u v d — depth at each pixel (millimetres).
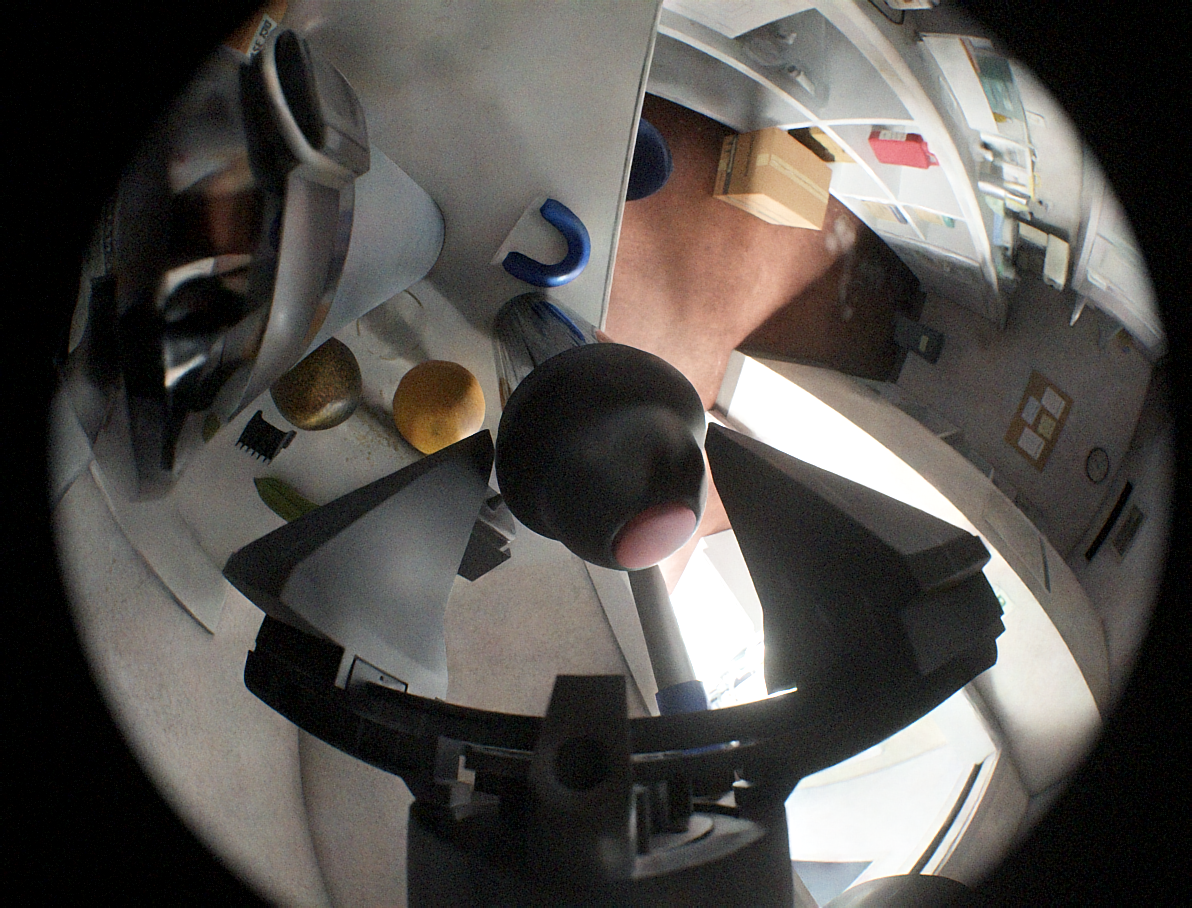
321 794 180
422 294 210
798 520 58
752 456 74
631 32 116
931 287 1537
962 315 1468
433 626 67
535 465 98
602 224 230
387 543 54
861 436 919
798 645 56
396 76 90
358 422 242
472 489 89
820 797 1245
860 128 519
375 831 174
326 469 248
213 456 169
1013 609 346
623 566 98
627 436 88
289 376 140
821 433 1083
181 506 156
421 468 69
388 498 55
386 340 217
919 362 1973
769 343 1551
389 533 55
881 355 2065
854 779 1170
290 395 143
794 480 58
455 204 180
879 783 874
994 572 440
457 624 586
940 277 1212
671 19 272
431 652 65
